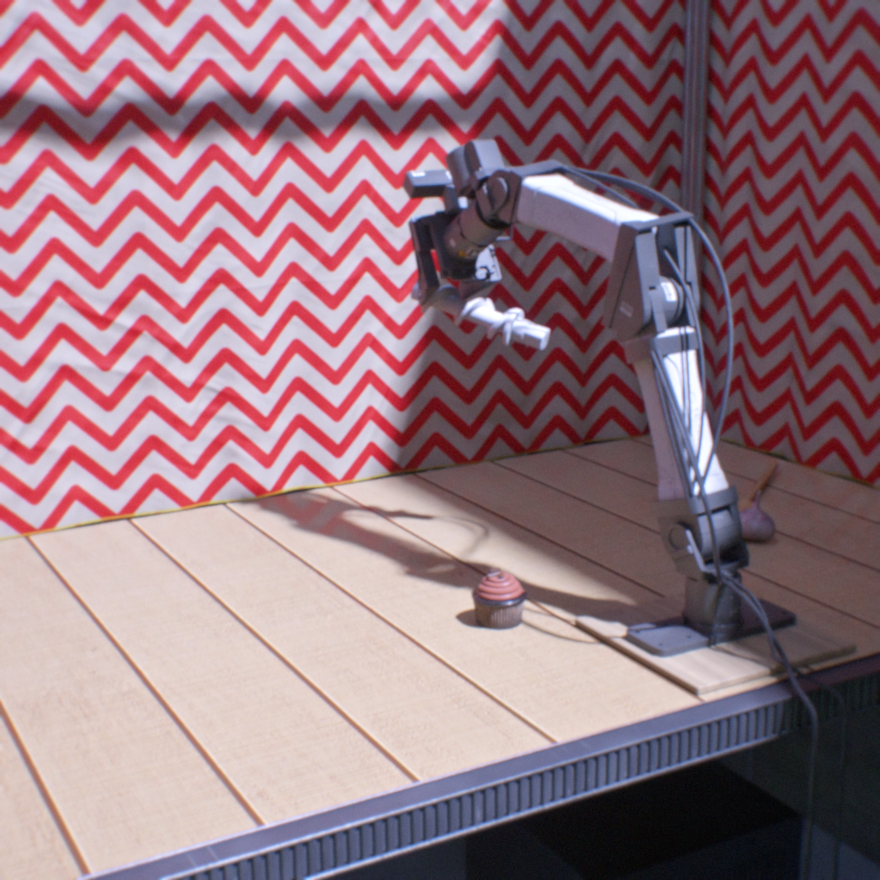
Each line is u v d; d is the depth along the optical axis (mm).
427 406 2215
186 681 1429
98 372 1941
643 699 1367
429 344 2193
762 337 2275
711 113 2325
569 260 2283
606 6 2223
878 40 1978
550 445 2350
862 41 1999
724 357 2366
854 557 1777
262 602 1652
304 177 2030
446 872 2171
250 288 2014
